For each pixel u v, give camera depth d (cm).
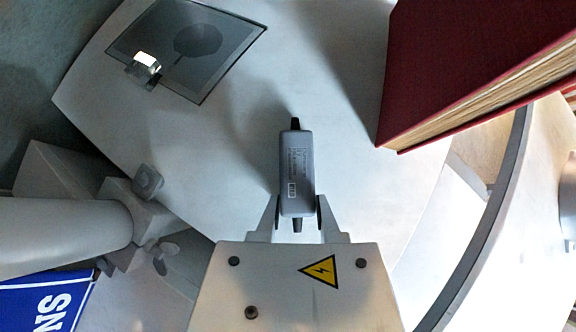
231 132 21.7
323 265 10.8
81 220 11.0
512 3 5.4
